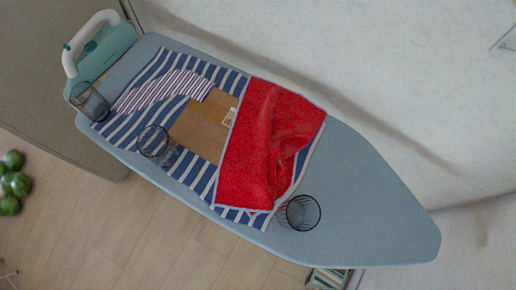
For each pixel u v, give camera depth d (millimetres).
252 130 558
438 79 411
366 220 514
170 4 631
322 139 573
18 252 1081
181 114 561
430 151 608
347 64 526
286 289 1214
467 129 458
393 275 927
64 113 712
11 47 404
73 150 834
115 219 1263
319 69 590
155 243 1243
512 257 387
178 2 609
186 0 589
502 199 534
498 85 319
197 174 521
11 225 1134
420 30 352
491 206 575
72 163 857
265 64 683
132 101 563
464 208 712
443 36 331
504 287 358
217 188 512
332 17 439
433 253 492
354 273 1246
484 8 238
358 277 1181
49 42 523
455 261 624
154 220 1287
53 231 1181
